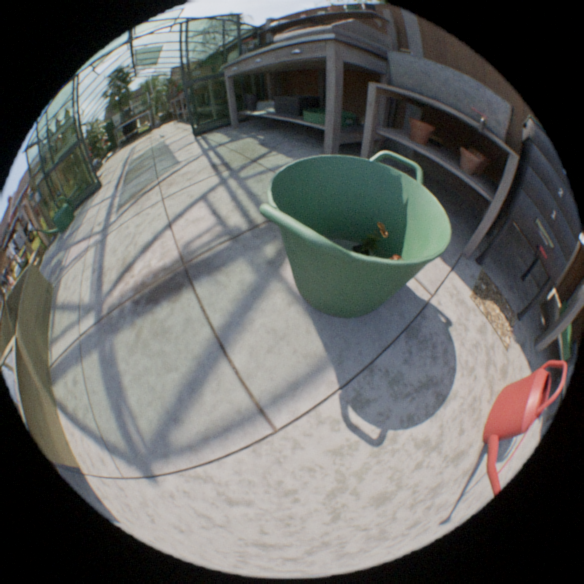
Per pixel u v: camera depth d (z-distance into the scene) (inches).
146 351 18.59
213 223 29.94
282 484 11.23
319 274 14.24
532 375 6.33
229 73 43.20
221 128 73.79
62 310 21.18
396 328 19.53
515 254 25.86
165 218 32.19
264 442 13.90
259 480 11.48
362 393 16.10
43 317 17.34
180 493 9.10
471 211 33.57
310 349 18.90
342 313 19.05
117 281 24.44
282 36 17.84
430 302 20.92
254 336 19.81
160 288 23.33
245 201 32.90
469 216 32.12
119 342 18.94
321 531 6.57
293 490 10.78
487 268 23.57
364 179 19.75
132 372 16.98
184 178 41.50
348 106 48.56
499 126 6.79
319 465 12.36
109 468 7.64
